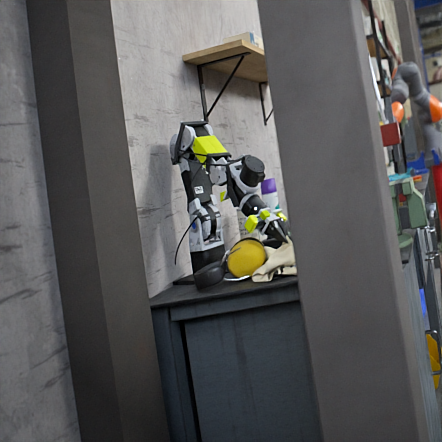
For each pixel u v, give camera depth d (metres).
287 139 0.870
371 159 0.846
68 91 1.054
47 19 1.067
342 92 0.857
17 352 0.915
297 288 1.233
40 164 1.050
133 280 1.136
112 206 1.107
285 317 1.284
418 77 4.271
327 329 0.849
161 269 1.431
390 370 0.831
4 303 0.906
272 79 0.877
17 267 0.949
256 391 1.291
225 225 1.891
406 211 1.335
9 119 0.987
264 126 2.506
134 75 1.456
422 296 3.053
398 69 4.289
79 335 1.034
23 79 1.039
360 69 0.856
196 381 1.318
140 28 1.527
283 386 1.279
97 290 1.030
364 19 4.356
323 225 0.855
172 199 1.553
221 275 1.302
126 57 1.429
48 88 1.062
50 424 0.959
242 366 1.298
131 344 1.090
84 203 1.040
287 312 1.283
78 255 1.039
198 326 1.321
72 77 1.053
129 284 1.120
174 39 1.731
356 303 0.843
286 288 1.237
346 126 0.854
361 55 0.891
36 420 0.928
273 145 2.595
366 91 0.878
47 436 0.946
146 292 1.176
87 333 1.031
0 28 0.998
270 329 1.289
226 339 1.307
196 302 1.274
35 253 0.998
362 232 0.844
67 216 1.046
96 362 1.026
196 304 1.274
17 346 0.917
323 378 0.848
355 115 0.852
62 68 1.058
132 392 1.065
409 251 1.236
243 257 1.309
